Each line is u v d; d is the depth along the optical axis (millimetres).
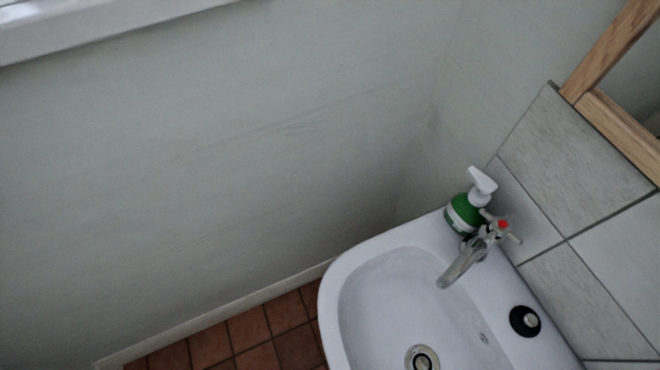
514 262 552
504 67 425
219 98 422
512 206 503
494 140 496
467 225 547
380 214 1073
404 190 953
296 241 962
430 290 662
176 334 1196
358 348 620
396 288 676
